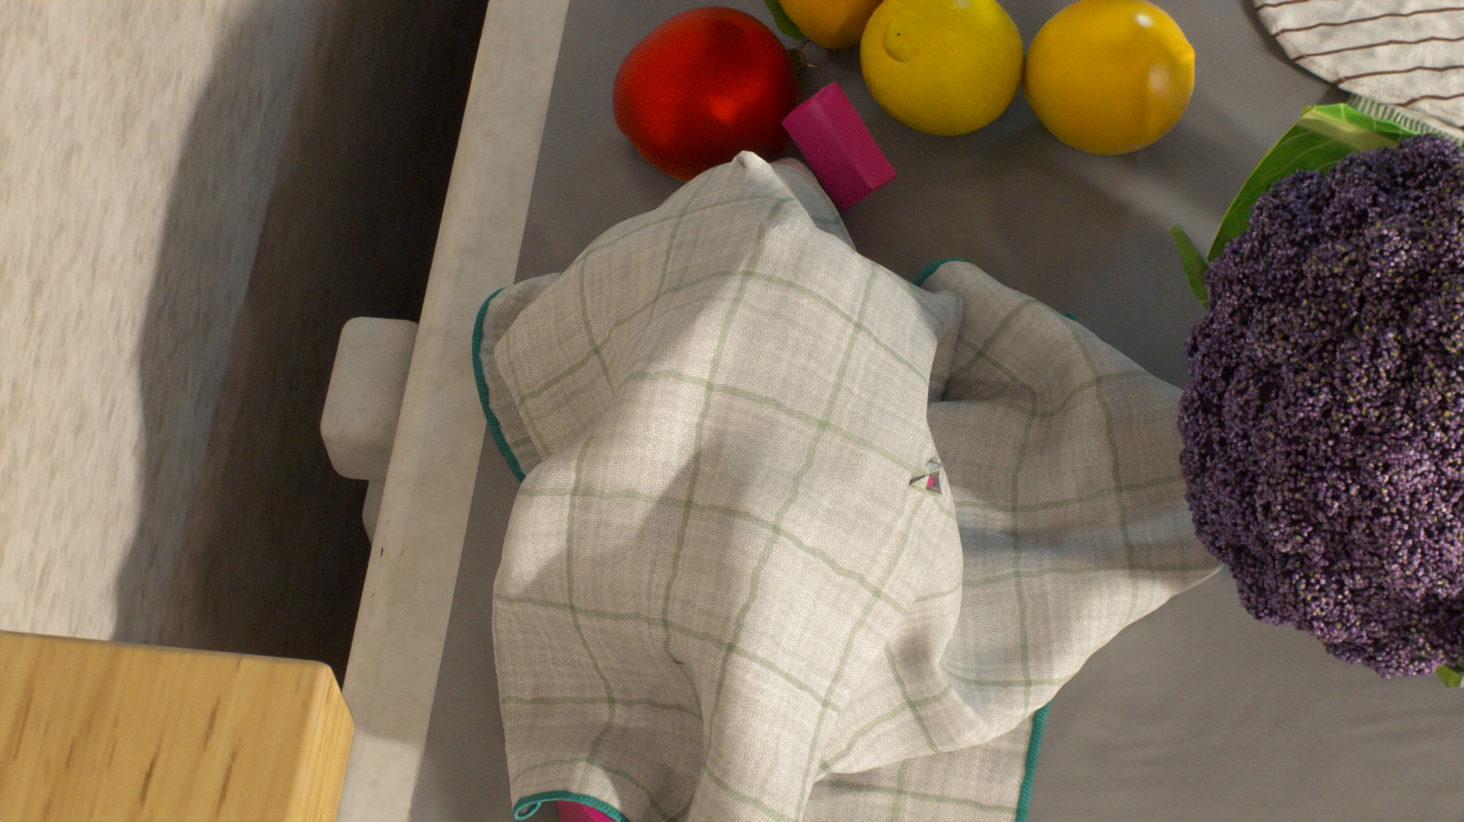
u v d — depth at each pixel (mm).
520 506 880
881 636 853
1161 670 923
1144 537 939
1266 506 837
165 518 1075
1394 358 787
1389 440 792
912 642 892
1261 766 903
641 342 888
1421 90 1028
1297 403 807
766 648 826
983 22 993
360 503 1395
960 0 993
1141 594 919
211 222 1106
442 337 1009
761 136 1019
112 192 983
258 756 345
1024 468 959
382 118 1378
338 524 1353
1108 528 945
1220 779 901
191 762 345
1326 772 900
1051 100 1000
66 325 946
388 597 955
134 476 1033
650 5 1083
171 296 1062
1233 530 844
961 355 988
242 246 1152
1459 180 813
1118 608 916
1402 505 789
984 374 984
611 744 880
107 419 997
